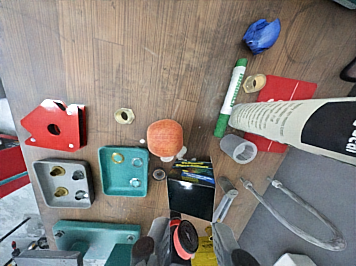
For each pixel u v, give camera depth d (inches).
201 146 7.62
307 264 5.89
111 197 8.61
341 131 2.27
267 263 8.37
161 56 5.75
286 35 5.78
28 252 7.04
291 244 7.16
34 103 6.12
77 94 6.10
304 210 6.82
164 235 2.34
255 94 6.68
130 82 6.06
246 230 10.71
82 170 7.50
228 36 5.64
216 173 8.45
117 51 5.57
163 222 2.64
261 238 9.15
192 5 5.17
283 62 6.19
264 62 6.14
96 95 6.18
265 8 5.36
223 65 6.06
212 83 6.33
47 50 5.39
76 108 5.79
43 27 5.11
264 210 9.30
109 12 5.07
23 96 5.98
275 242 8.09
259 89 5.97
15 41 5.21
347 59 6.34
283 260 6.28
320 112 2.68
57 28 5.15
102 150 6.81
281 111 3.63
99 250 9.55
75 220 9.18
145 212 9.35
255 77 5.76
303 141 3.00
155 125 4.98
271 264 8.10
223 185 7.88
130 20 5.21
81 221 9.15
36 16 4.97
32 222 57.63
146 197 8.82
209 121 7.06
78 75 5.81
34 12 4.92
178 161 7.32
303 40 5.90
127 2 5.00
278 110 3.75
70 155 7.26
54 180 7.63
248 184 7.79
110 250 9.64
